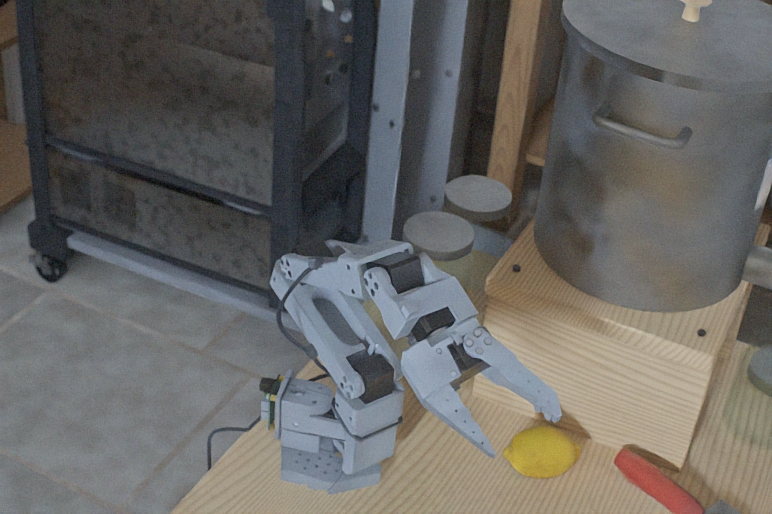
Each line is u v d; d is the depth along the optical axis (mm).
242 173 2180
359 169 2428
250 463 1073
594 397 1100
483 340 864
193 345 2415
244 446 1090
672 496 1042
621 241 1011
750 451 1128
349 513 1031
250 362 2384
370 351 1011
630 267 1021
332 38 2184
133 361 2358
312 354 1005
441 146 2292
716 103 921
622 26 969
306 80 2144
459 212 1265
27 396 2247
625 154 969
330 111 2282
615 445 1117
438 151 2298
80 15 2159
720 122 932
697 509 1031
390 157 2061
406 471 1079
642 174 970
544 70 3201
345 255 926
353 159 2377
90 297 2520
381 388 989
